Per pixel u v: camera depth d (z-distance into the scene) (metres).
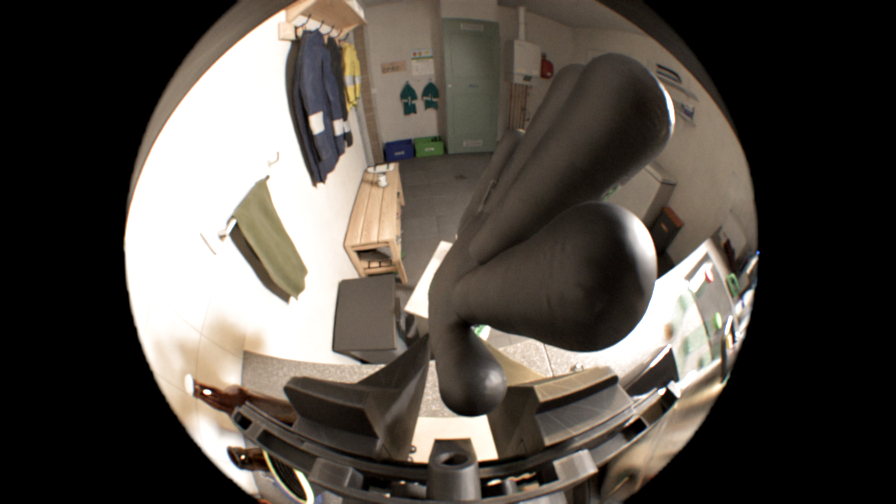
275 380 0.255
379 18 1.443
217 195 0.268
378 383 0.061
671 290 0.320
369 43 1.734
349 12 0.511
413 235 1.815
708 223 0.676
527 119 2.751
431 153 2.905
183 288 0.142
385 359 0.955
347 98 1.086
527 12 1.402
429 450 0.199
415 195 2.230
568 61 2.008
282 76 0.430
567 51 1.859
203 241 0.223
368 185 1.554
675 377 0.127
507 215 0.053
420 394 0.082
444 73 2.065
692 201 0.888
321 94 0.626
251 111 0.334
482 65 1.975
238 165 0.336
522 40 1.711
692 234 0.946
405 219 1.966
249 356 0.275
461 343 0.051
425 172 2.580
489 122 2.619
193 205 0.187
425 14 1.501
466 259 0.089
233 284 0.314
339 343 0.760
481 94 2.291
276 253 0.435
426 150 2.861
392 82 2.270
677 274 0.347
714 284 0.282
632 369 0.218
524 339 1.152
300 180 0.705
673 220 1.100
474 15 1.399
